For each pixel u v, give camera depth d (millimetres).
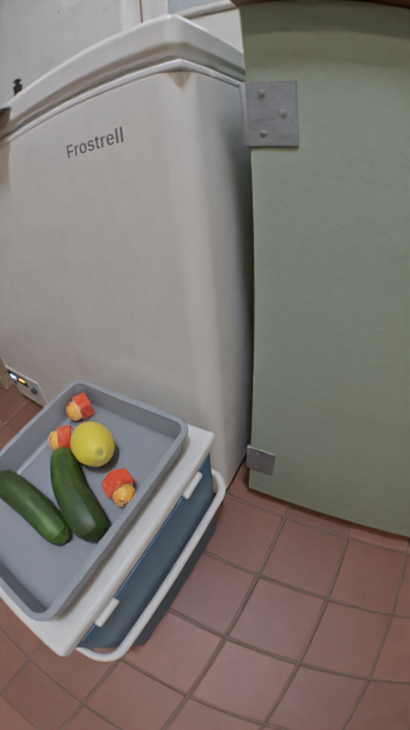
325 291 307
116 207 316
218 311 385
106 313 445
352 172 217
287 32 144
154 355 450
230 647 420
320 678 339
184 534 435
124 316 429
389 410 352
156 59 185
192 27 160
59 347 593
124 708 307
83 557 293
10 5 401
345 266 279
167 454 356
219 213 320
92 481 376
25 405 987
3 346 794
